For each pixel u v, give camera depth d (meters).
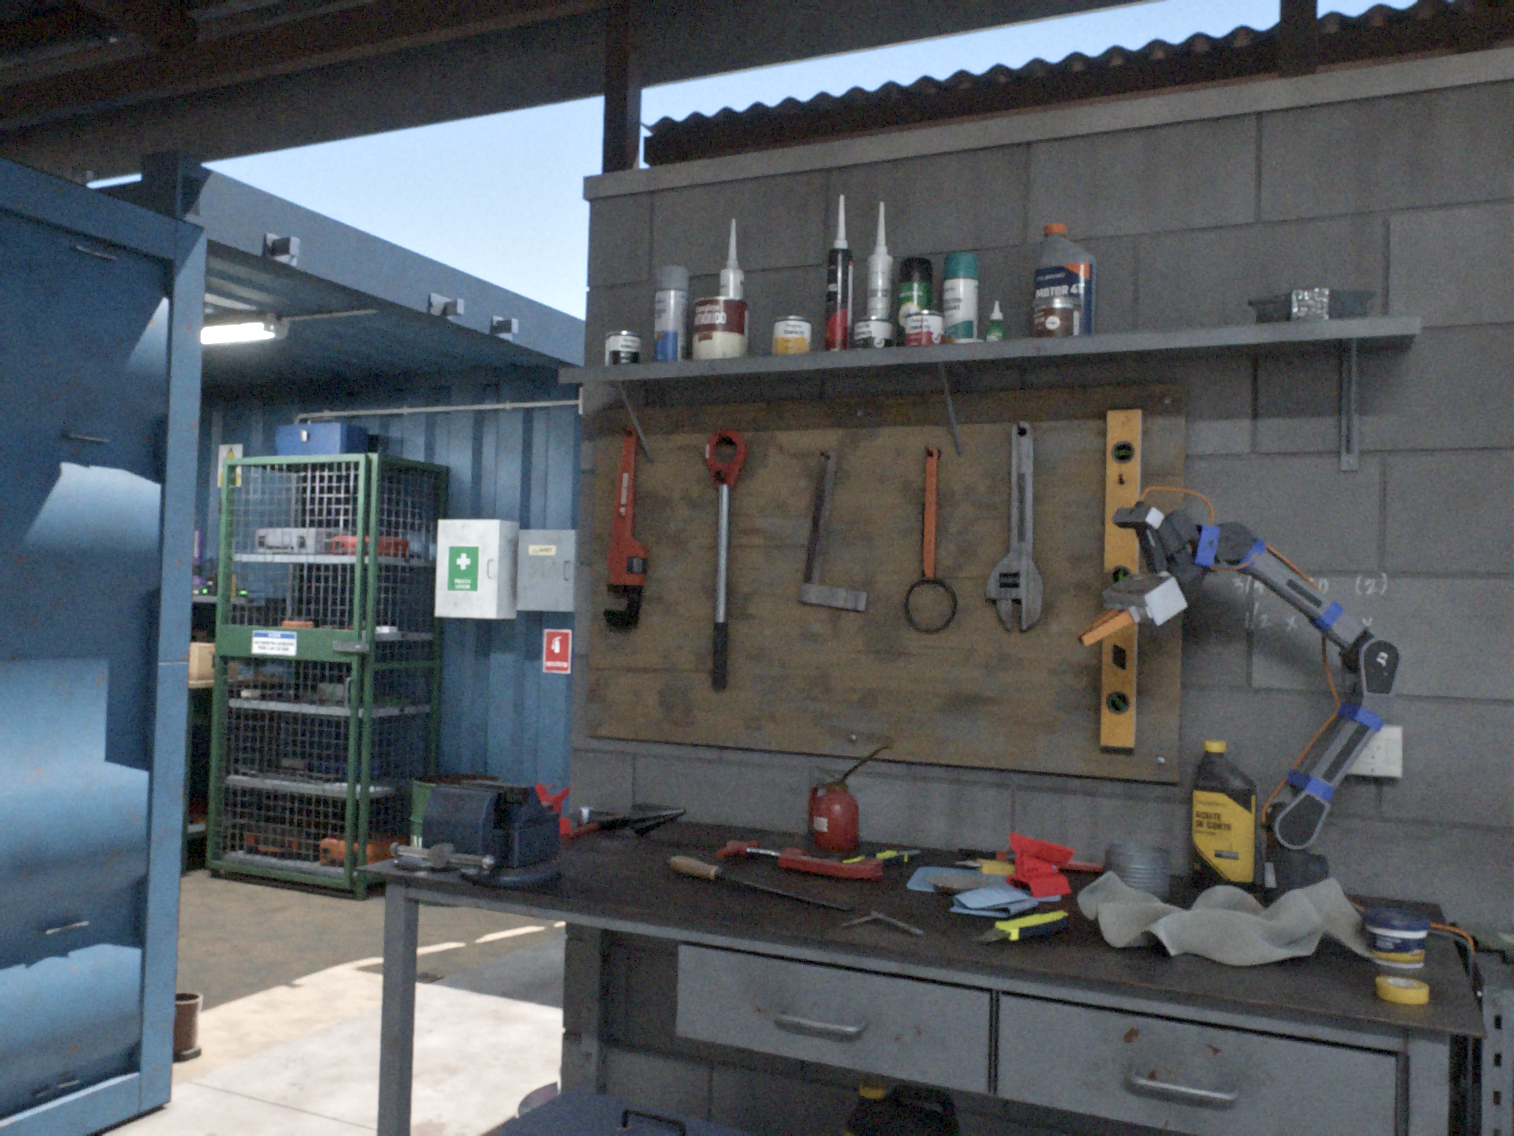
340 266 3.846
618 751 2.652
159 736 3.153
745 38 2.744
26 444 2.863
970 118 2.589
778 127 2.756
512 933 4.969
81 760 3.000
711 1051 2.530
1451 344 2.025
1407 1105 1.437
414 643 5.968
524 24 2.994
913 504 2.376
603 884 1.966
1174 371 2.205
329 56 3.016
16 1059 2.826
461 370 5.906
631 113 2.714
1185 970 1.577
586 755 2.679
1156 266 2.224
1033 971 1.570
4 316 2.777
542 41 2.971
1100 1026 1.565
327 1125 3.120
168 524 3.169
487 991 4.224
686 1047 2.554
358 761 5.841
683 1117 2.253
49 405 2.909
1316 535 2.099
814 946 1.733
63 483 2.911
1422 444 2.037
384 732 6.069
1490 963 1.800
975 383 2.355
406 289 4.119
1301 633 2.102
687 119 2.822
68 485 2.923
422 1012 3.991
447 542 5.714
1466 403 2.013
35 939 2.900
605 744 2.661
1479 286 2.013
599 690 2.650
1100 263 2.266
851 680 2.414
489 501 5.860
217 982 4.238
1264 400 2.140
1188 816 2.166
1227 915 1.657
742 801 2.522
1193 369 2.192
